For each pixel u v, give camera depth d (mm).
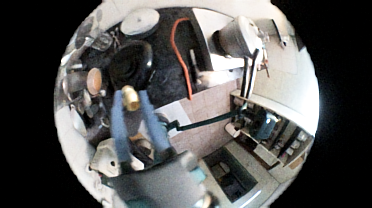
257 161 1266
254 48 144
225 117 304
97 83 207
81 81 110
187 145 1798
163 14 208
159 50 299
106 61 208
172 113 528
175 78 374
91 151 219
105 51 181
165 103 401
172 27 264
